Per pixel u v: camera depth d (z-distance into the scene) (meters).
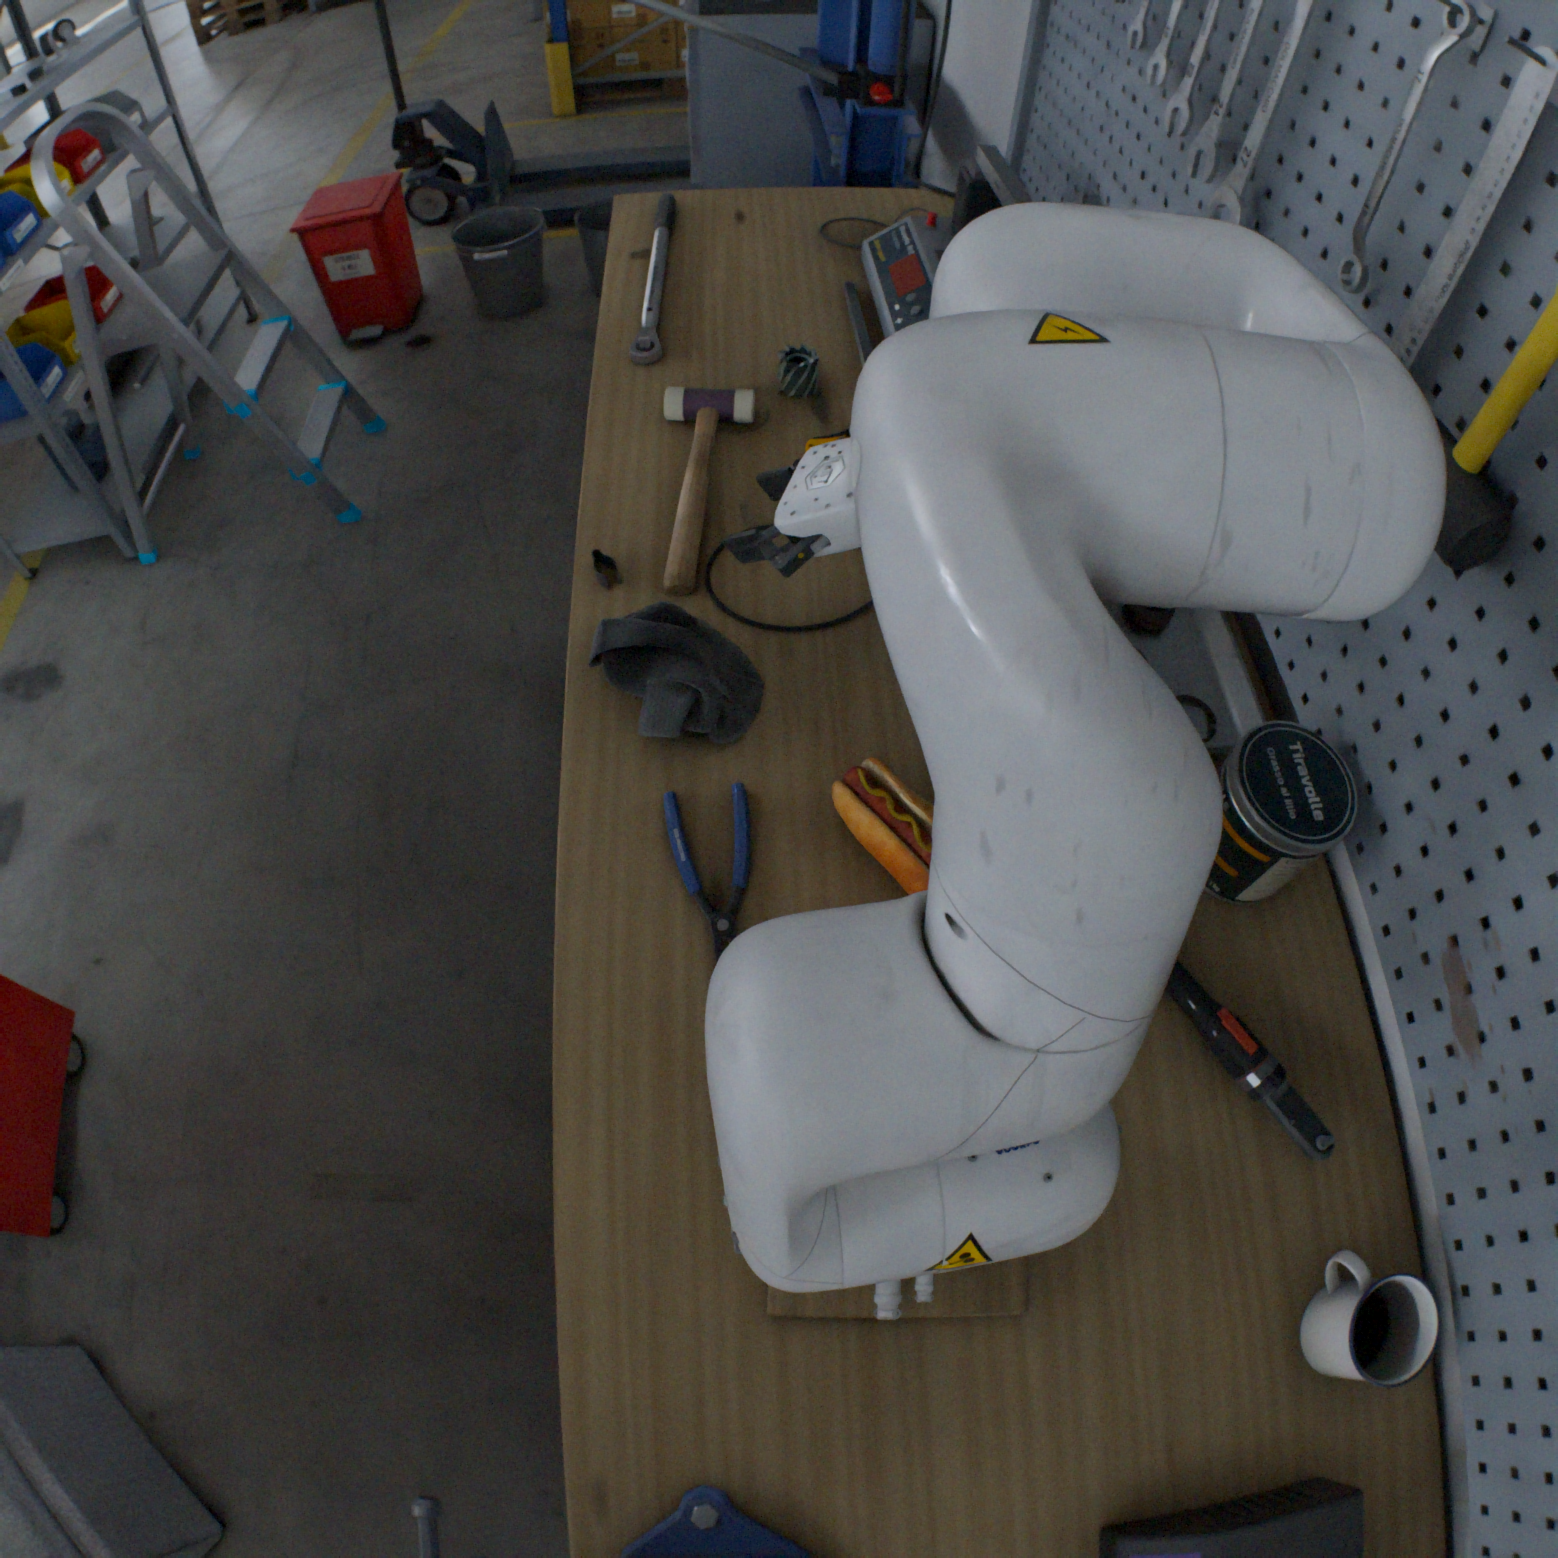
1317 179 0.596
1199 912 0.735
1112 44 0.883
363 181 2.292
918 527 0.202
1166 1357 0.557
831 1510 0.509
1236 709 0.830
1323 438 0.198
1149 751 0.204
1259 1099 0.635
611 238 1.261
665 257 1.198
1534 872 0.475
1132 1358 0.559
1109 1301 0.581
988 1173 0.336
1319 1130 0.614
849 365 1.089
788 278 1.196
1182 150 0.801
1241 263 0.266
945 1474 0.521
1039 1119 0.277
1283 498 0.204
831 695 0.839
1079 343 0.208
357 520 2.152
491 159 2.731
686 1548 0.482
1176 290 0.271
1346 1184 0.614
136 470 2.101
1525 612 0.471
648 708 0.764
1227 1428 0.524
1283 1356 0.549
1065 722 0.199
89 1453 0.927
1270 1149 0.633
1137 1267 0.593
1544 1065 0.453
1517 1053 0.481
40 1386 0.965
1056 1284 0.590
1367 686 0.658
